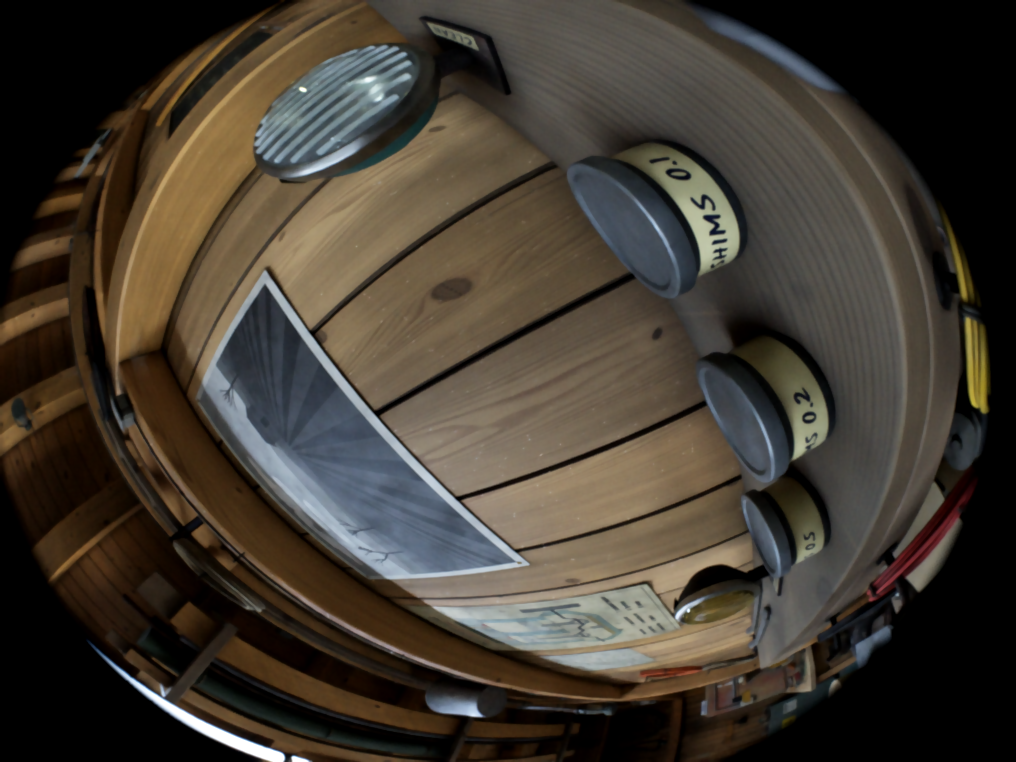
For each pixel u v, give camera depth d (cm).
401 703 104.4
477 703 52.8
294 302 31.0
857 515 5.3
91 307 38.5
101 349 48.8
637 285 23.2
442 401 31.6
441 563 44.0
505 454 32.5
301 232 27.3
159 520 72.0
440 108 18.9
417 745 47.4
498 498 35.4
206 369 40.6
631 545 34.5
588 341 26.1
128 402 33.7
